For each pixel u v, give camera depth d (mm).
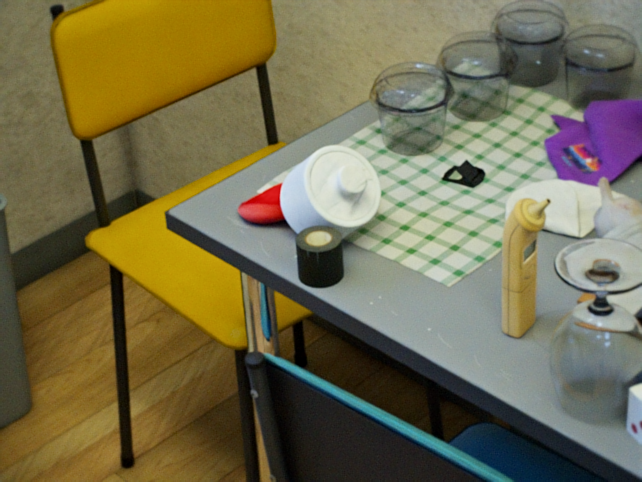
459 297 1663
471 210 1797
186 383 2722
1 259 2485
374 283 1692
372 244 1751
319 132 1963
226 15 2283
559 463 1827
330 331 2813
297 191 1707
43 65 2824
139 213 2319
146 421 2645
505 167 1869
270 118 2440
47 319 2898
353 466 1491
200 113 2820
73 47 2141
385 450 1432
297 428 1527
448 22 2246
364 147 1924
